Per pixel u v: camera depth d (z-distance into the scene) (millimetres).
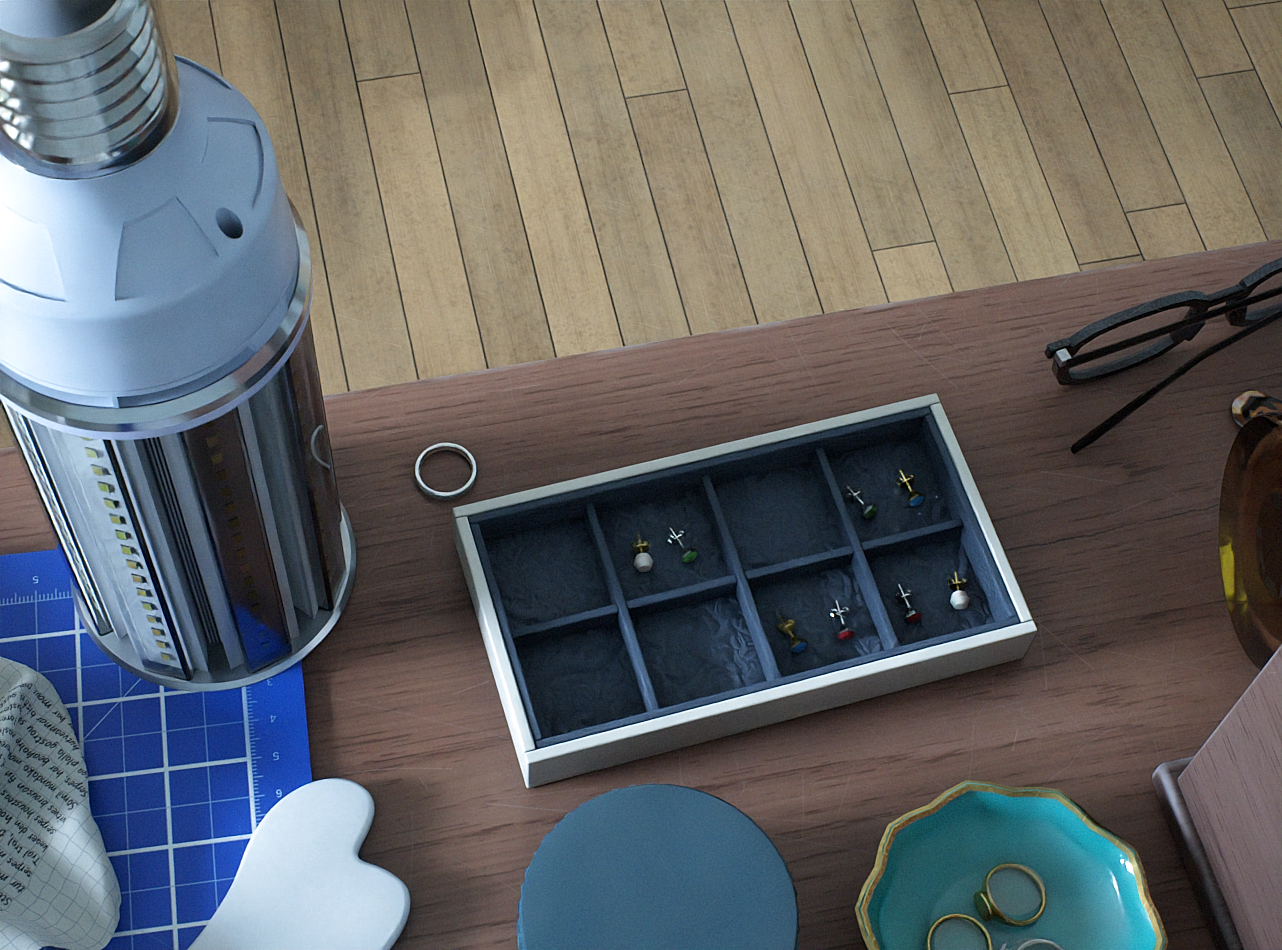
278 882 638
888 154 1870
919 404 714
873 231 1829
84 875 631
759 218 1830
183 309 498
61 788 641
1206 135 1898
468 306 1772
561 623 676
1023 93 1910
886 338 753
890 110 1894
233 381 529
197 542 596
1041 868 655
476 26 1916
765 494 713
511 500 689
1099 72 1926
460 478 718
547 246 1805
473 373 738
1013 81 1916
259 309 522
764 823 664
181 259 493
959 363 750
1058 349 714
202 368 519
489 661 686
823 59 1918
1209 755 637
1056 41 1941
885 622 681
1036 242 1832
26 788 645
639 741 658
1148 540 719
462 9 1924
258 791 658
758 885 606
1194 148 1890
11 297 491
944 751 679
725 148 1864
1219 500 728
